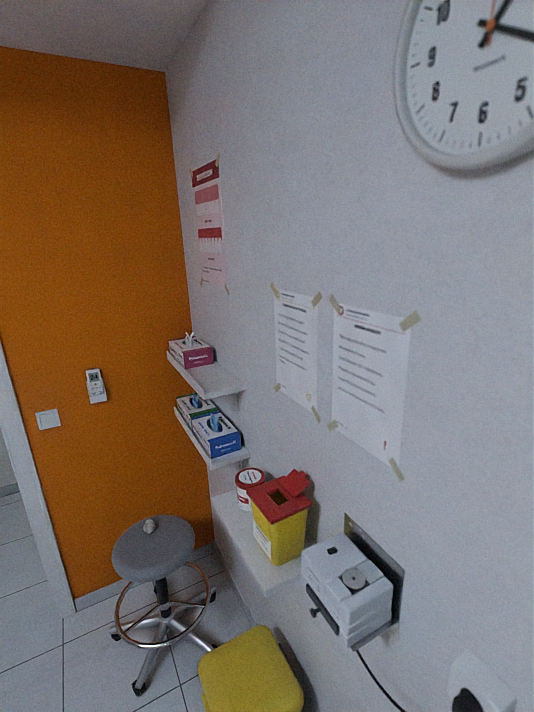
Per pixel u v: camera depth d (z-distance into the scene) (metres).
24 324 1.498
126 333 1.694
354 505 0.864
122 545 1.617
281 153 0.865
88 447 1.753
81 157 1.438
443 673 0.703
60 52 1.305
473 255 0.503
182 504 2.087
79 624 1.885
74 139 1.413
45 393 1.603
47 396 1.610
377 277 0.667
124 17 1.110
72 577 1.893
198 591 2.038
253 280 1.121
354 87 0.633
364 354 0.735
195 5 1.064
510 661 0.568
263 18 0.830
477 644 0.619
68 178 1.437
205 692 1.226
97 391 1.678
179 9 1.080
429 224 0.554
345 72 0.645
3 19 1.099
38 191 1.404
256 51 0.879
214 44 1.064
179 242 1.696
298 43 0.740
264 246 1.020
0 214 1.369
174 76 1.403
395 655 0.829
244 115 0.986
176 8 1.075
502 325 0.485
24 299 1.475
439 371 0.586
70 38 1.216
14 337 1.494
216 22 1.029
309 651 1.265
